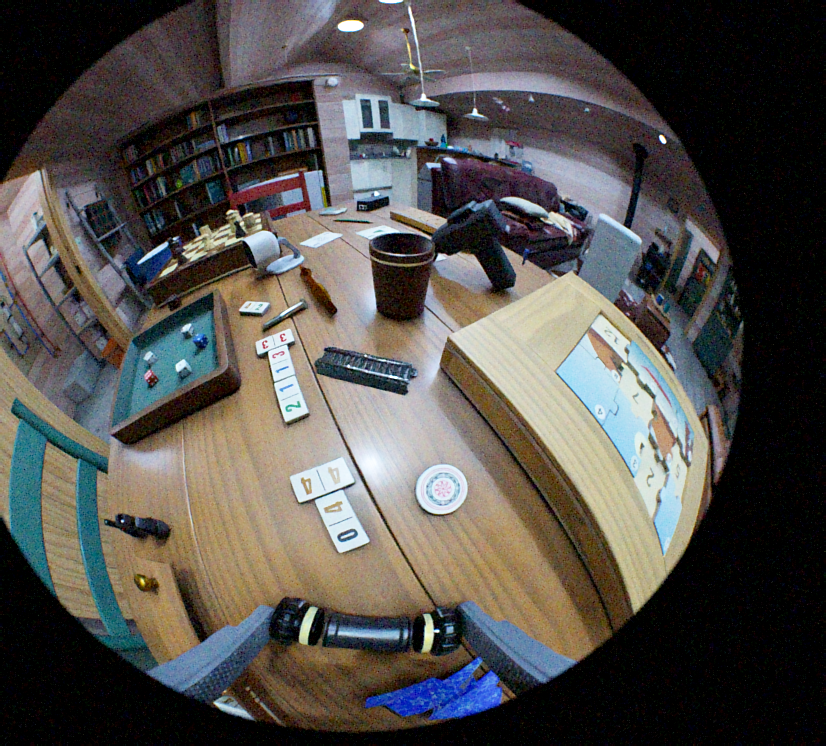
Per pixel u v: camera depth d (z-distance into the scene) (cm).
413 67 141.8
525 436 13.4
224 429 20.0
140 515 12.4
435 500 13.7
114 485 14.0
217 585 9.2
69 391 96.6
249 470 17.1
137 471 15.9
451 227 27.2
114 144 61.8
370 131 358.5
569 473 9.4
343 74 240.4
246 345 27.9
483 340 18.4
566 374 14.6
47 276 66.1
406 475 16.1
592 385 13.2
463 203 144.0
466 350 17.9
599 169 135.5
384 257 21.9
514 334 18.5
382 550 12.1
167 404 18.6
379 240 25.6
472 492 14.1
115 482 14.3
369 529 13.4
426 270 23.0
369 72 244.3
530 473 13.2
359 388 22.1
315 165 172.0
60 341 100.0
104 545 24.0
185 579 8.8
